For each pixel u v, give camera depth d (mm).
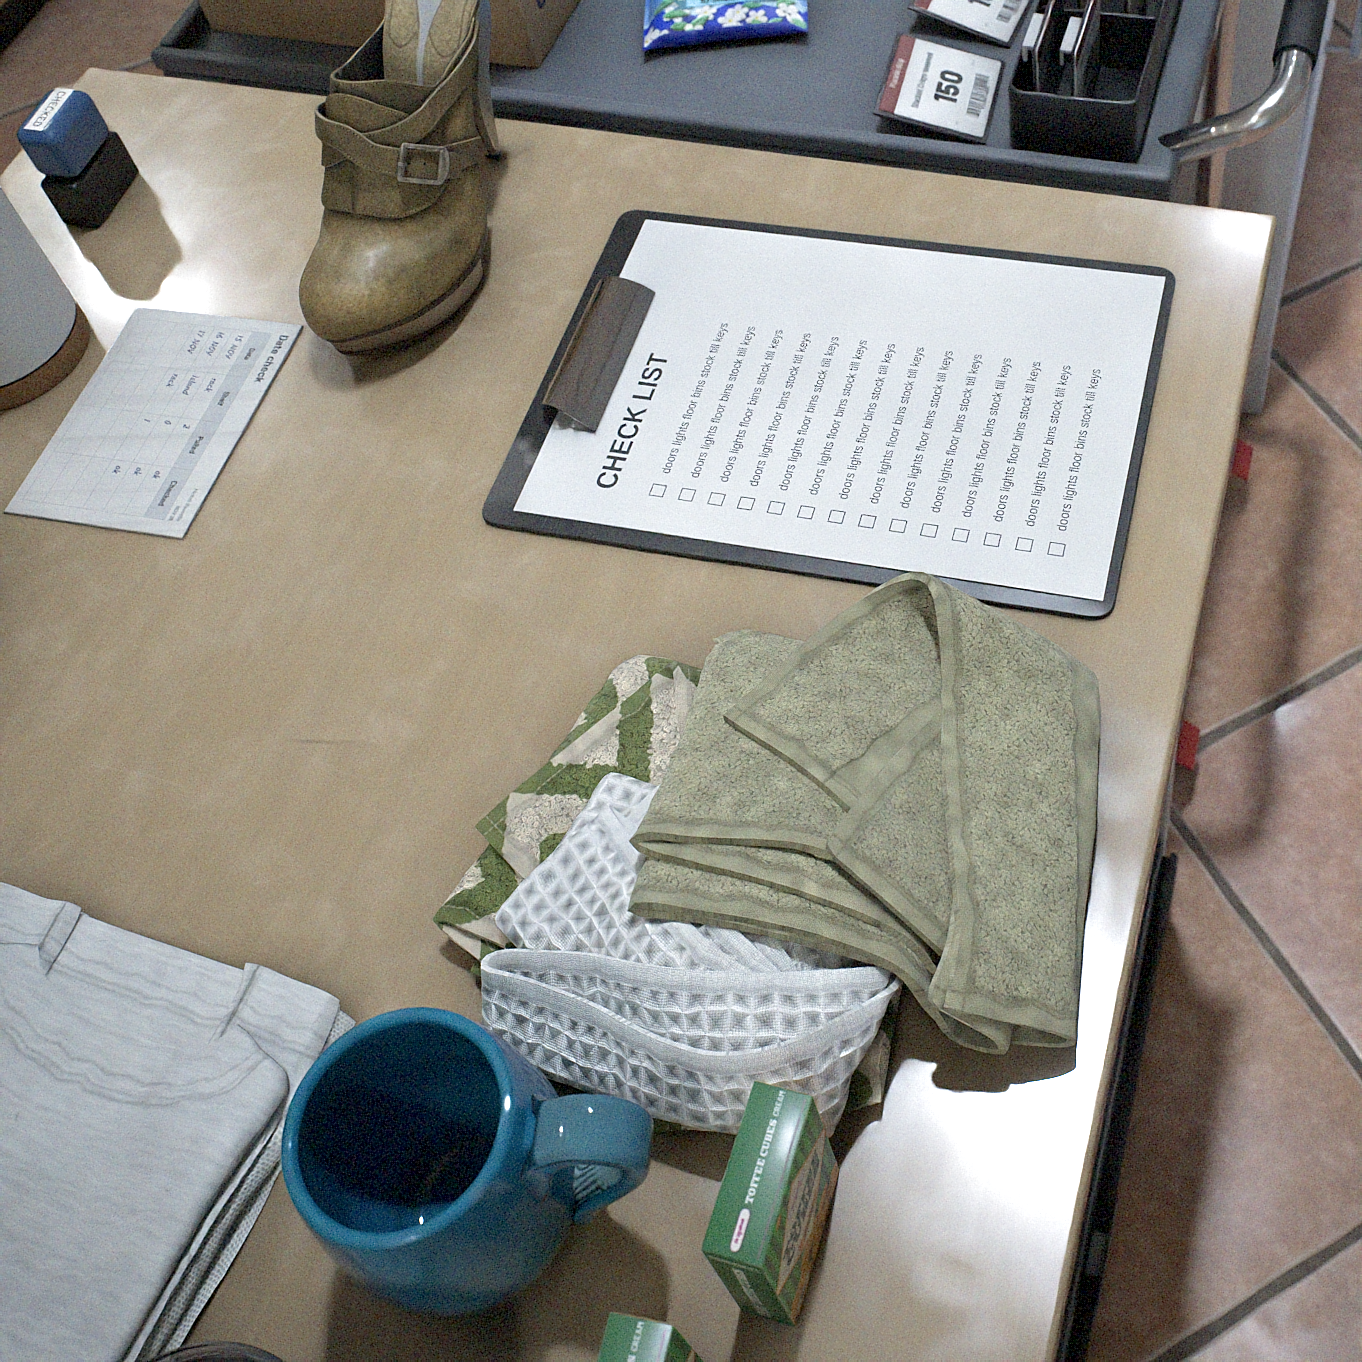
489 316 947
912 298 919
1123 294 907
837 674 725
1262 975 1588
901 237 955
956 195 972
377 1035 593
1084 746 717
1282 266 1806
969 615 728
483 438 892
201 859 755
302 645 822
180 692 811
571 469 868
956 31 1143
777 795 675
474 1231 556
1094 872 713
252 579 849
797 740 695
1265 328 1866
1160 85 1090
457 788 765
